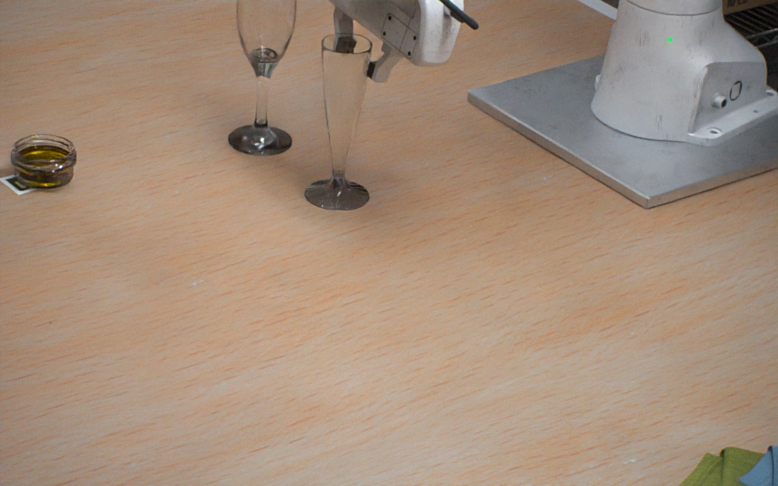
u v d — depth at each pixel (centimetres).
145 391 201.7
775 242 233.6
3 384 201.2
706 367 211.3
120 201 232.3
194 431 196.7
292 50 267.7
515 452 197.0
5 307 212.7
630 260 228.3
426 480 192.4
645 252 230.0
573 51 272.6
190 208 232.0
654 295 222.4
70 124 247.0
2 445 193.0
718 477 194.1
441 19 220.4
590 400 205.0
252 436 196.6
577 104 256.2
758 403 206.4
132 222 228.6
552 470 194.9
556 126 250.9
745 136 251.8
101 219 228.8
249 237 227.4
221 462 192.8
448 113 255.4
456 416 201.4
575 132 249.9
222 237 227.1
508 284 222.5
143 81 257.7
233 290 218.1
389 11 224.2
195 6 277.2
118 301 215.0
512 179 242.2
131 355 206.8
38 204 230.7
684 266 227.9
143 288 217.4
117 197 233.0
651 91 248.1
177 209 231.6
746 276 226.9
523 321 216.5
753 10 505.8
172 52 265.0
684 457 198.0
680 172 243.0
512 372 208.4
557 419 202.0
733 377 210.1
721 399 206.6
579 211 236.8
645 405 204.9
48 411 197.9
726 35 249.8
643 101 248.7
